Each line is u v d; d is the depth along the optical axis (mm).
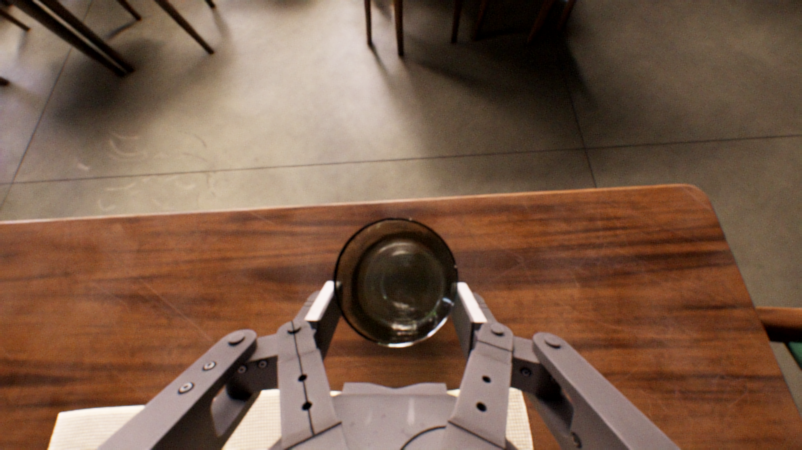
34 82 1318
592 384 73
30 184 1139
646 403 176
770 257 898
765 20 1199
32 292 221
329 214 228
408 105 1161
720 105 1081
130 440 56
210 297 212
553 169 1035
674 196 217
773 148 1014
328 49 1283
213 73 1275
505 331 96
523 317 196
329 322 116
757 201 957
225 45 1326
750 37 1175
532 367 88
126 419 188
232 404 85
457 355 190
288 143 1134
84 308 214
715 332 186
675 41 1190
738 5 1233
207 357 80
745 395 175
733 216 945
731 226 935
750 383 176
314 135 1139
